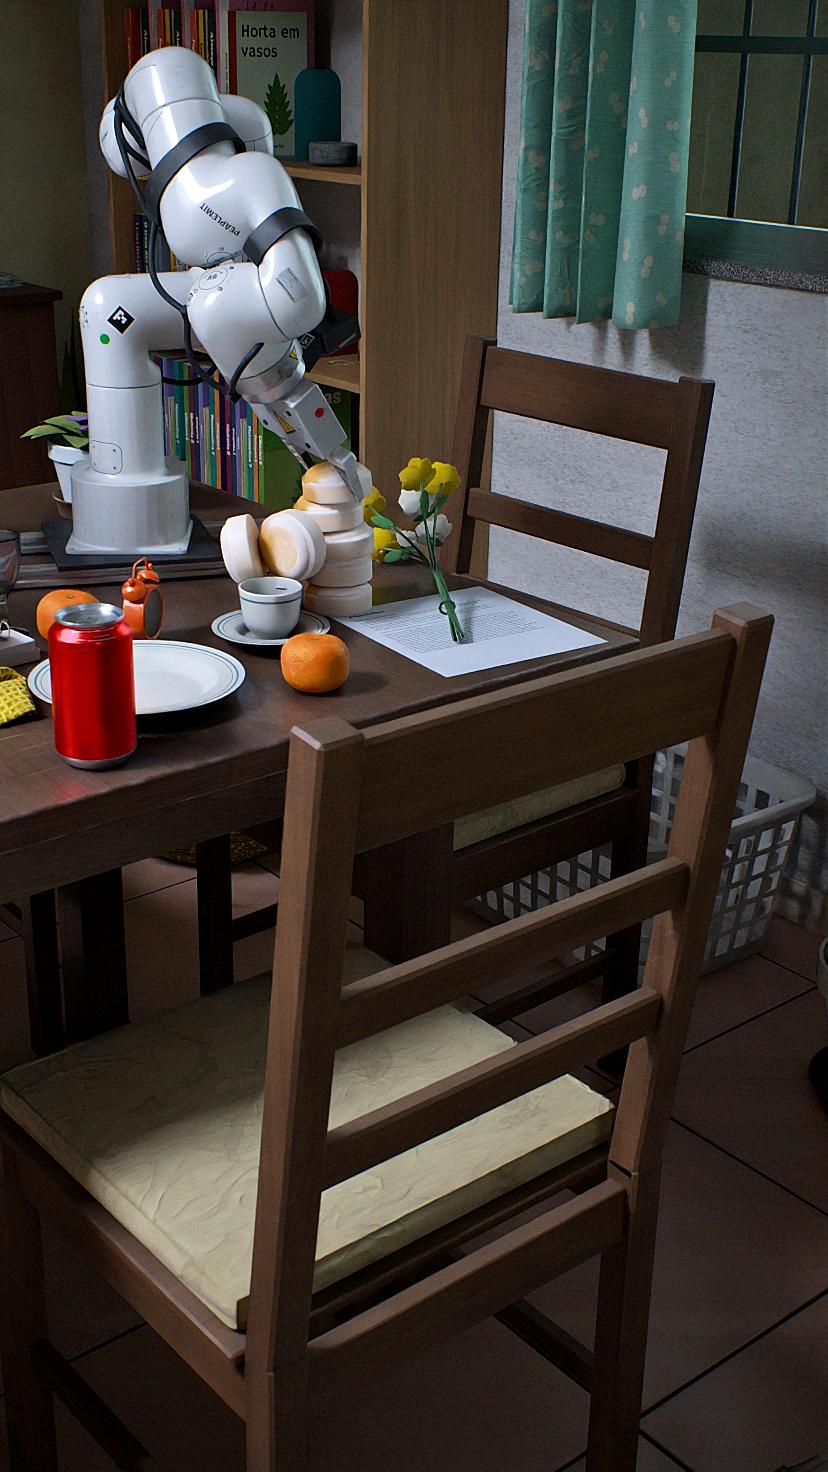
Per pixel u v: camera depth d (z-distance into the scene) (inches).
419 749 41.29
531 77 100.41
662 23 94.42
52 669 53.46
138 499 72.16
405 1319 51.48
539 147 102.14
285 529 65.73
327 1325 74.51
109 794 53.17
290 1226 45.52
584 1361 61.94
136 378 71.19
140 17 125.47
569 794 82.66
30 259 153.61
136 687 60.78
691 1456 68.06
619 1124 56.45
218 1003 63.56
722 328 103.18
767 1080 92.56
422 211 111.05
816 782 105.55
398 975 44.75
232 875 113.78
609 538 85.76
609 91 98.02
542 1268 55.27
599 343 111.16
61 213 154.18
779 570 104.02
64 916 92.72
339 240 128.77
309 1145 44.58
